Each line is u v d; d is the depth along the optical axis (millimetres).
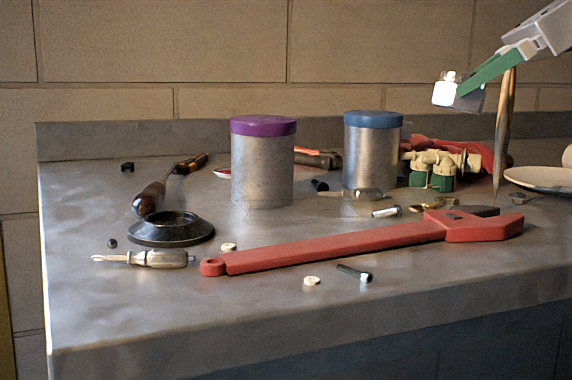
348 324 448
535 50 503
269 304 431
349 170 779
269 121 665
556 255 555
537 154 1095
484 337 573
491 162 879
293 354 435
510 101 651
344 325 447
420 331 536
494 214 651
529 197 730
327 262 518
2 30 839
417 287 471
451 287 484
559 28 479
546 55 504
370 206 703
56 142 888
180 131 962
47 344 368
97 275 474
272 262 494
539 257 548
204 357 404
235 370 464
